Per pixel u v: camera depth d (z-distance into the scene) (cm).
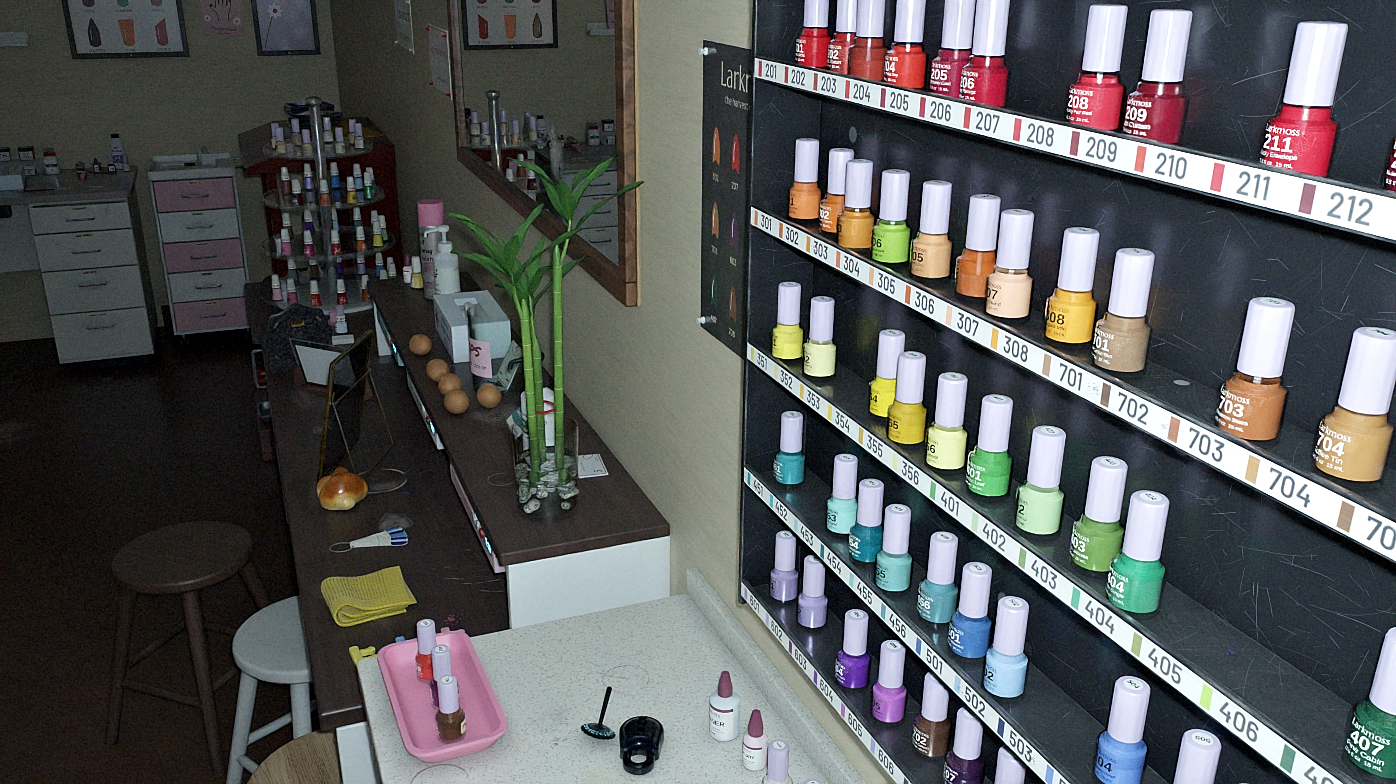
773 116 104.2
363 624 173.7
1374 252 56.0
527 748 126.0
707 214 135.6
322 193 326.8
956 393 84.1
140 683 258.0
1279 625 64.3
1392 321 55.6
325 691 158.2
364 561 191.2
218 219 498.9
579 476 177.9
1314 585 61.8
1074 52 73.7
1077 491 79.0
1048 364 69.2
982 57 75.8
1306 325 60.1
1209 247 65.5
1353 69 55.8
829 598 117.5
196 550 257.2
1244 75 61.7
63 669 290.2
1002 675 81.1
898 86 80.8
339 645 168.5
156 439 423.0
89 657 295.1
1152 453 71.8
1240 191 54.4
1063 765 75.7
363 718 156.2
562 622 149.4
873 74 89.8
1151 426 61.8
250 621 230.3
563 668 140.0
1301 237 59.7
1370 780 55.0
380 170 387.4
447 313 230.5
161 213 489.7
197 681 250.1
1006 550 75.7
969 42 80.2
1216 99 63.7
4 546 348.1
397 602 176.4
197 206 494.0
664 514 166.1
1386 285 55.6
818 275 110.6
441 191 308.5
